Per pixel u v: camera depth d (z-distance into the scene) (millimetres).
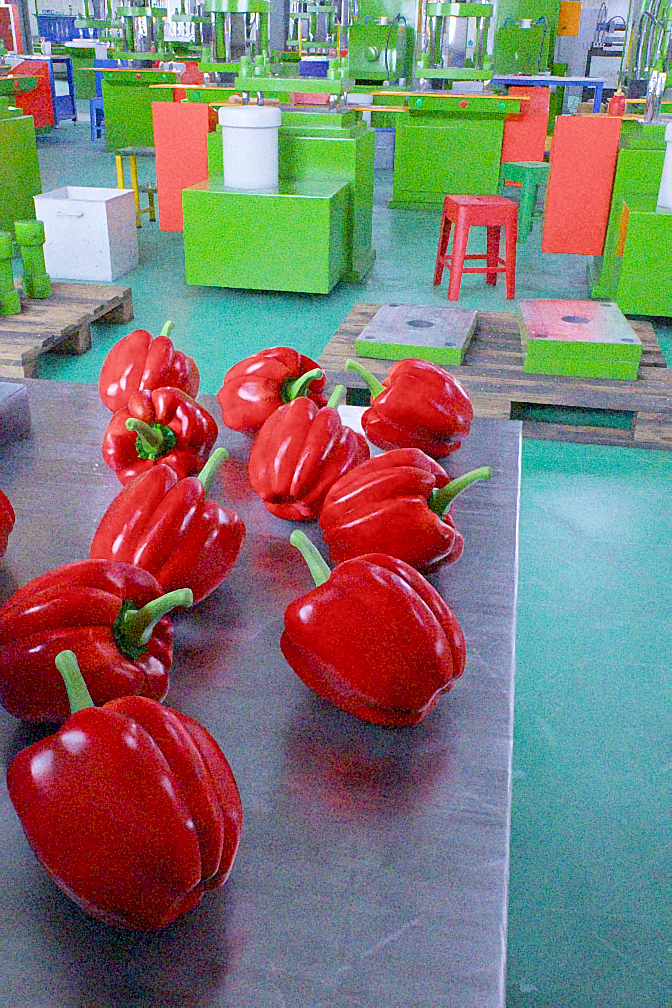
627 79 10290
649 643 1980
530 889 1401
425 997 352
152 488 558
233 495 731
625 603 2120
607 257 4522
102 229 4617
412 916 384
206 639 556
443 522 621
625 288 4089
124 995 350
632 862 1451
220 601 594
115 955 365
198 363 3597
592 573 2236
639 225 3964
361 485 590
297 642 473
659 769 1638
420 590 476
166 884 347
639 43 6722
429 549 582
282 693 512
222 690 514
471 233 6106
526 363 3104
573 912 1365
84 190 4928
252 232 4289
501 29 9143
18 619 453
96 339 3850
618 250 4208
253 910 385
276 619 577
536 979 1267
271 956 366
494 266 4814
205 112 4632
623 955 1303
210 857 356
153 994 351
